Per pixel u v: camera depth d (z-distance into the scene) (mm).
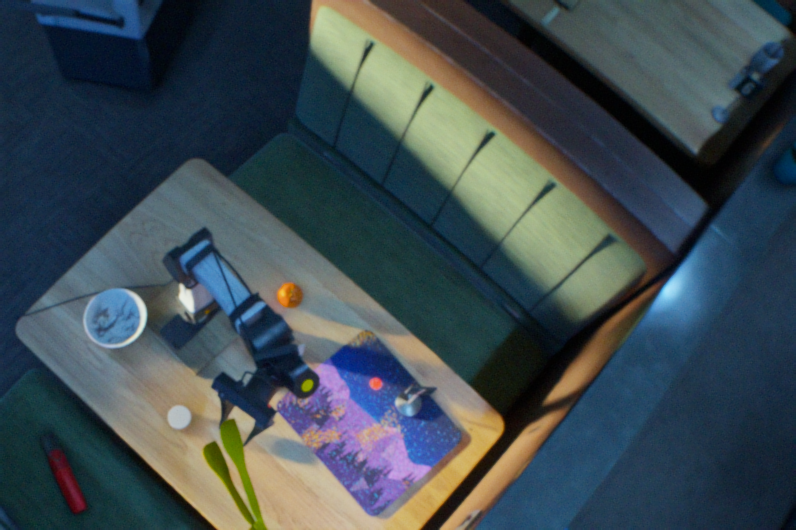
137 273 1707
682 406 2438
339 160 2042
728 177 1655
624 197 1386
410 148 1761
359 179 2051
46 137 2548
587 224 1523
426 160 1755
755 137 1733
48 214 2507
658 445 2419
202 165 1744
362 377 1675
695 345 1274
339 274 1710
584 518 2386
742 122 1790
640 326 1277
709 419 2433
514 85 1416
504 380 1965
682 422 2430
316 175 2034
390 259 1999
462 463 1657
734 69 1813
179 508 1929
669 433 2425
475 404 1674
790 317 2489
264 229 1723
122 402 1669
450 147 1654
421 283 1992
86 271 1708
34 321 1692
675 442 2421
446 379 1681
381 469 1650
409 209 2021
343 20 1552
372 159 1917
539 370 1987
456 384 1679
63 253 2488
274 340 1185
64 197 2515
